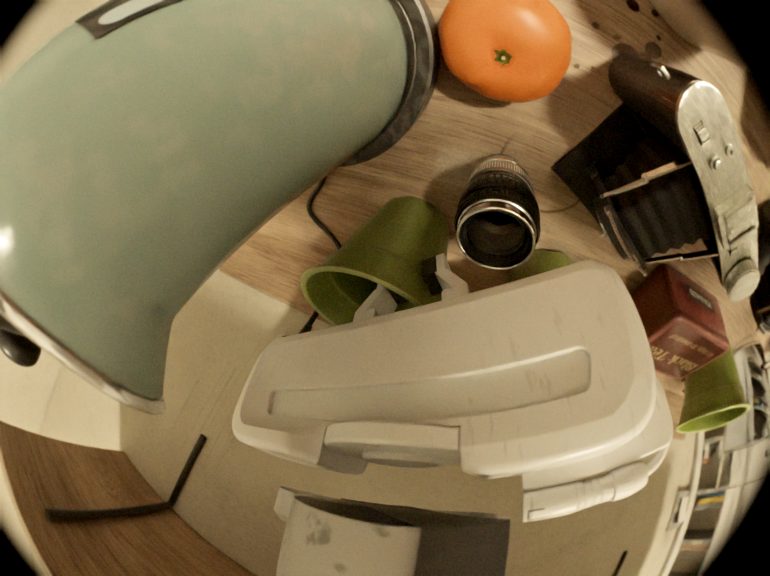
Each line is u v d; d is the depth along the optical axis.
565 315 0.070
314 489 0.209
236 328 0.311
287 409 0.111
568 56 0.055
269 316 0.322
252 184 0.066
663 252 0.073
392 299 0.157
